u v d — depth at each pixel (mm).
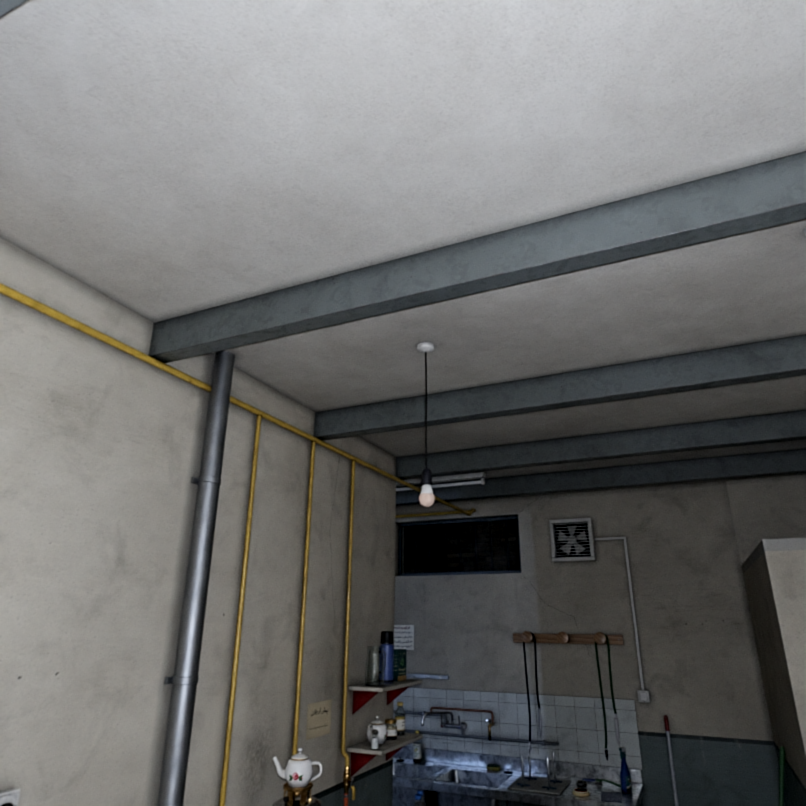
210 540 2193
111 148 1393
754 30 1106
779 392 2834
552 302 2050
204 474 2259
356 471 3465
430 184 1501
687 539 4568
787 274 1877
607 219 1548
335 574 3102
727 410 3078
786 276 1888
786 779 3580
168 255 1800
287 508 2802
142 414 2099
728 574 4381
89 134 1353
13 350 1709
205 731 2158
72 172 1468
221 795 2159
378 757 3238
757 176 1415
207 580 2154
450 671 5006
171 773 1916
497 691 4800
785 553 2943
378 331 2264
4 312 1700
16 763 1561
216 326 2056
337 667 2997
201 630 2094
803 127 1321
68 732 1698
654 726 4278
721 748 4076
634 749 4280
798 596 2866
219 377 2396
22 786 1566
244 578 2424
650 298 2021
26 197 1557
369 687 3017
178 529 2176
